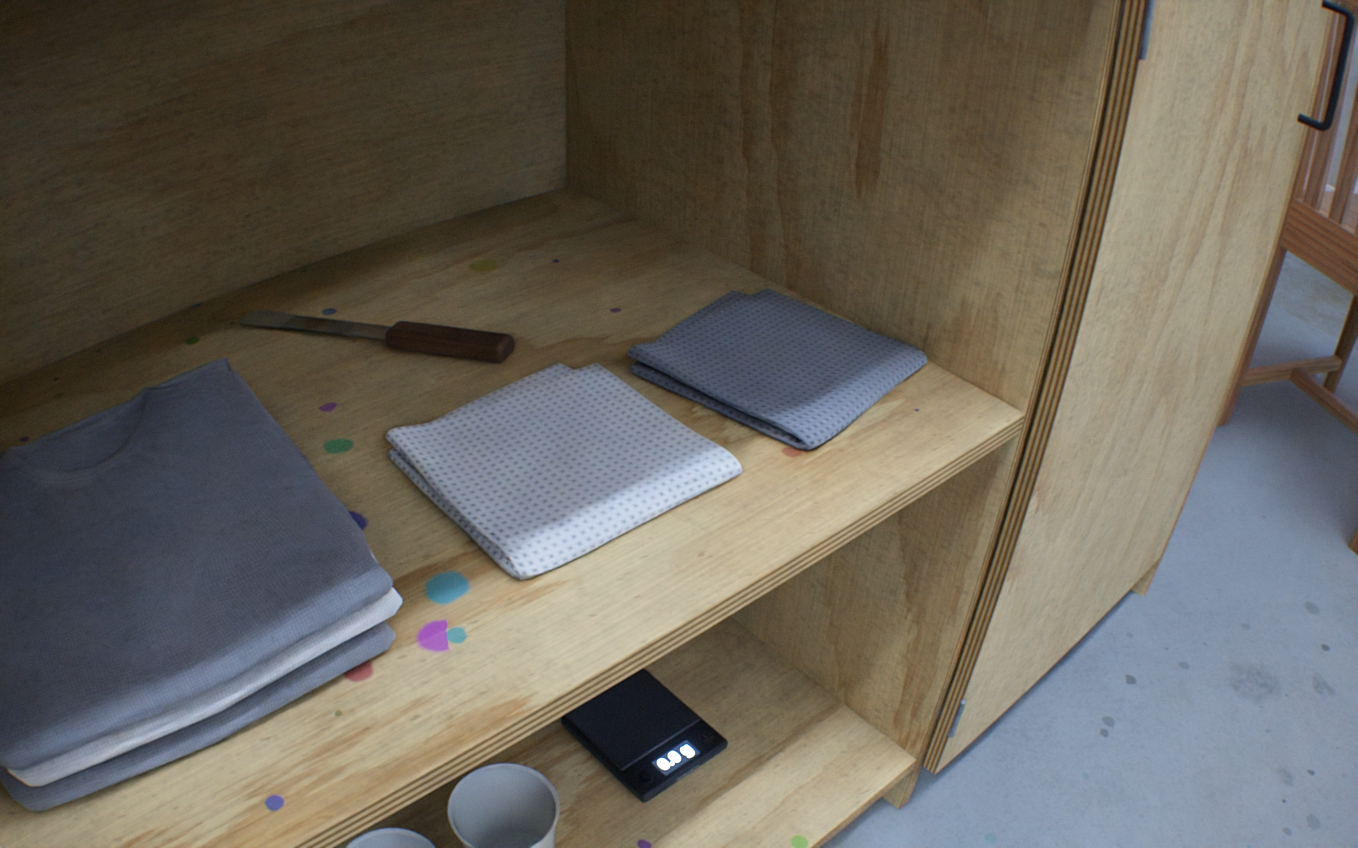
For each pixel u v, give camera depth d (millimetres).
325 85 743
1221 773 1007
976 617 803
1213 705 1090
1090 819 966
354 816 402
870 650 913
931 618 832
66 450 535
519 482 566
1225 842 931
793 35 677
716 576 528
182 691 391
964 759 1033
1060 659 1153
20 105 567
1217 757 1026
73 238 657
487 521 535
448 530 549
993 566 766
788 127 724
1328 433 1615
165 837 378
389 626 489
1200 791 989
